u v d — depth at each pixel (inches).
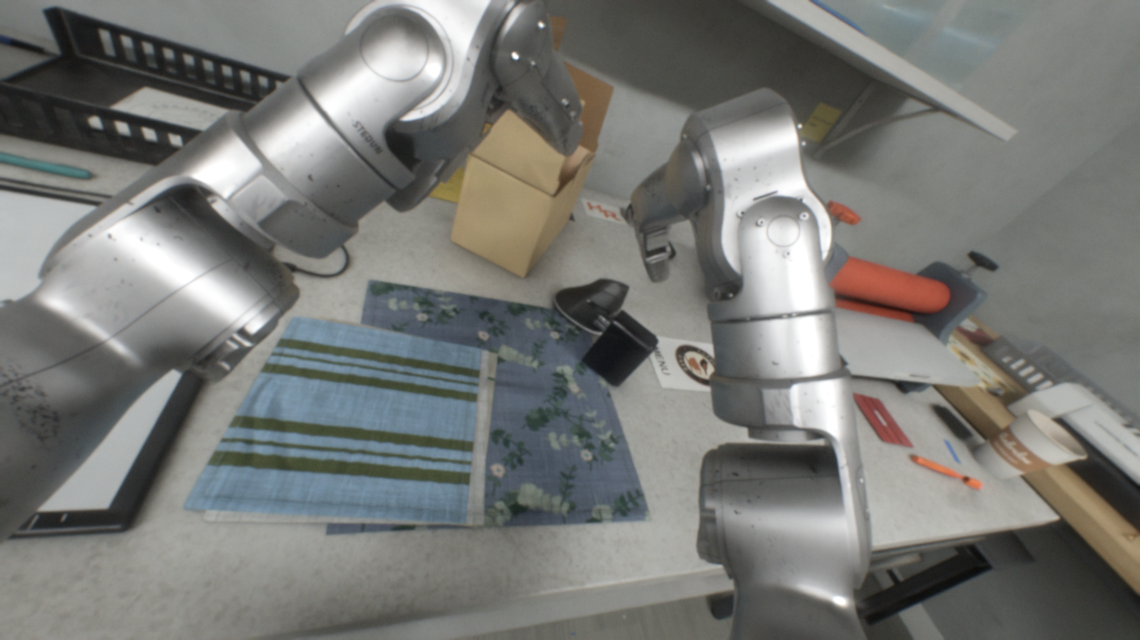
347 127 6.43
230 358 7.02
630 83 32.86
